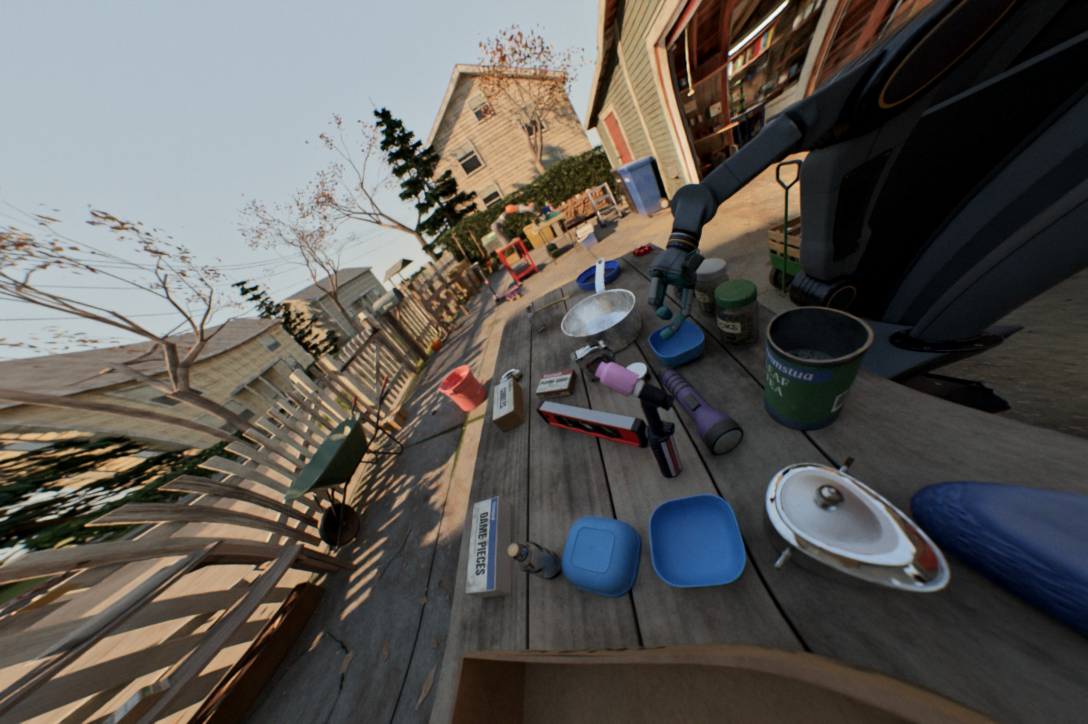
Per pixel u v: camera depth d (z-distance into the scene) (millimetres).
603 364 273
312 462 1878
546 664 233
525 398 662
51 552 1135
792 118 332
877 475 220
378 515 1794
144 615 1193
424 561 1296
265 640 1217
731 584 219
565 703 207
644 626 227
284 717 1025
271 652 1193
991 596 173
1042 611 165
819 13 4380
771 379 295
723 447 319
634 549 281
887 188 456
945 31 295
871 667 167
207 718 1096
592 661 153
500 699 200
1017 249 382
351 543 1676
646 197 4015
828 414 257
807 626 181
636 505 342
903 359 482
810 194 418
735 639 191
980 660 163
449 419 2362
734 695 174
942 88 400
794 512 181
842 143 354
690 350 451
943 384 601
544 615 279
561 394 594
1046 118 374
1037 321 820
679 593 236
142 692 959
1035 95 373
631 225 4244
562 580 307
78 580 1153
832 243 436
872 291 547
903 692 122
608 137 5032
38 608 1098
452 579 1143
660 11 2069
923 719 109
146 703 937
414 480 1924
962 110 395
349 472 1781
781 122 336
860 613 178
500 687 205
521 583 326
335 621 1218
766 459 292
